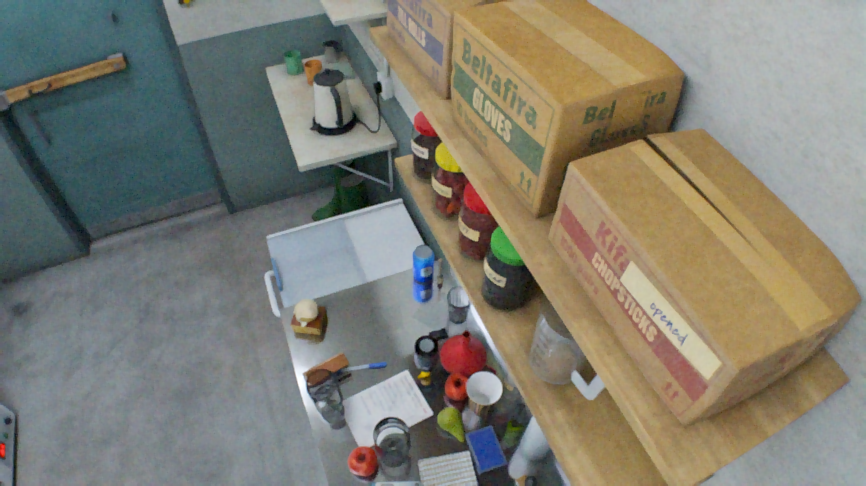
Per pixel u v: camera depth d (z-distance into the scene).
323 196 3.071
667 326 0.424
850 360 0.473
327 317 1.509
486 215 0.923
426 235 1.990
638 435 0.458
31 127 2.192
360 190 2.651
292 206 3.014
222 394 2.235
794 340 0.368
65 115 2.233
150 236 2.850
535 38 0.578
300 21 2.292
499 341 0.896
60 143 2.320
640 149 0.514
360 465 1.172
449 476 1.200
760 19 0.471
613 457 0.759
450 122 0.745
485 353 1.425
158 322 2.473
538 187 0.585
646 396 0.470
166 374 2.288
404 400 1.339
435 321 1.505
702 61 0.563
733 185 0.484
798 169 0.484
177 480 1.971
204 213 2.972
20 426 2.067
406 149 1.907
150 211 2.850
